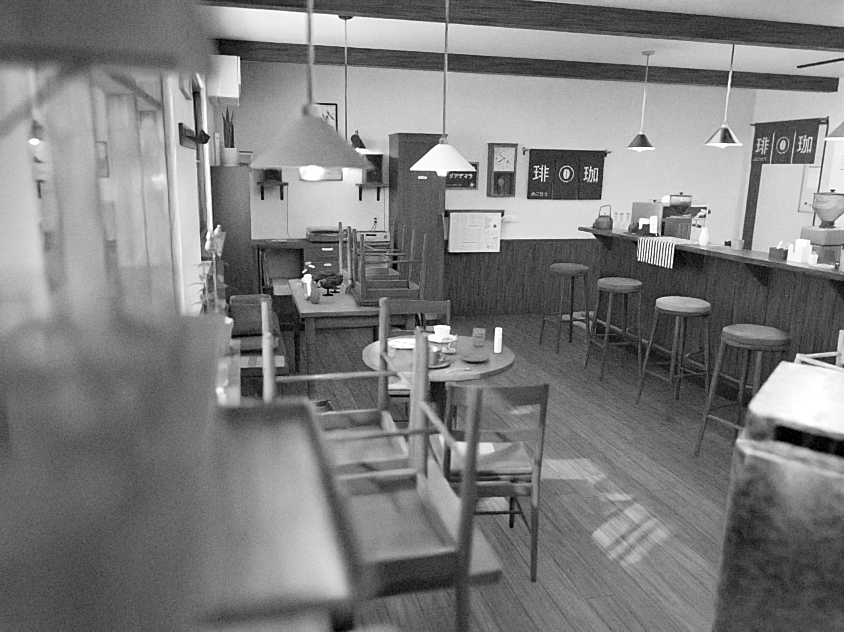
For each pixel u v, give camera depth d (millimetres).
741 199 7703
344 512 500
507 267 7165
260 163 1364
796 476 1544
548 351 5827
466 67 5515
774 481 1580
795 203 7898
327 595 401
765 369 4306
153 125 2356
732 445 3857
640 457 3688
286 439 666
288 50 5150
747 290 4434
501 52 5380
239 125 6200
